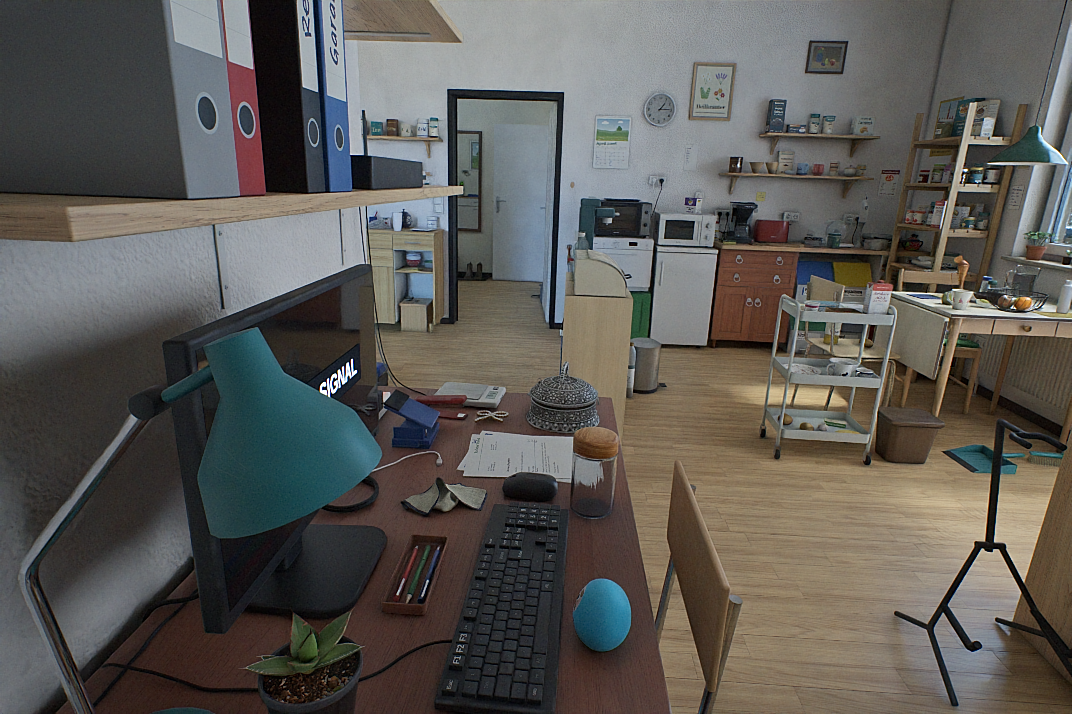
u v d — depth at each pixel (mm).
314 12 657
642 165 5160
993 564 2257
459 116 7842
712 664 803
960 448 3221
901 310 3459
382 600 844
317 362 842
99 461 483
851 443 3292
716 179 5159
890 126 4969
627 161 5148
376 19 1280
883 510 2611
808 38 4822
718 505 2606
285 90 630
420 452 1338
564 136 5129
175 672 733
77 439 726
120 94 427
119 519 802
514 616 813
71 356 711
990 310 3163
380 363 3670
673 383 4181
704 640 843
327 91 687
